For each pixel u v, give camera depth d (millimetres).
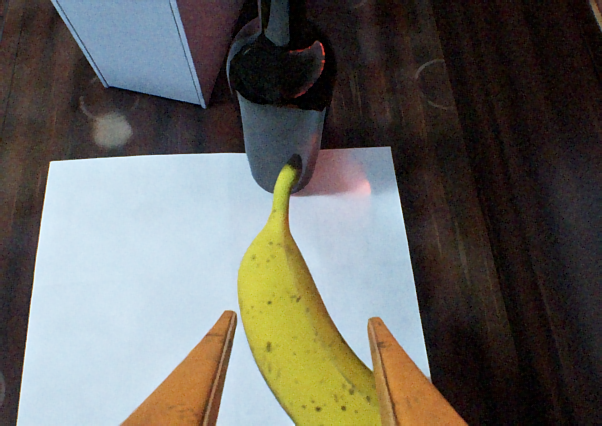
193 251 432
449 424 117
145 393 385
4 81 493
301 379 143
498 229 431
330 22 546
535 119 361
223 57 514
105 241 432
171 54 416
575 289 326
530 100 366
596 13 275
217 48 484
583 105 305
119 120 482
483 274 440
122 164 463
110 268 422
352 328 414
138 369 392
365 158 479
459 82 496
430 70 527
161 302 414
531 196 373
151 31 392
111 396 383
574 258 324
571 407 339
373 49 534
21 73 498
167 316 410
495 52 416
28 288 413
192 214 447
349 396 143
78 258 424
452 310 426
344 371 146
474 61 458
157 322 407
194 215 446
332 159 477
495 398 399
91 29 407
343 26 545
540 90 352
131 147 471
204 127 484
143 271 423
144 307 411
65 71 501
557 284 346
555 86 333
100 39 418
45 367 389
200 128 484
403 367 138
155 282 420
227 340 147
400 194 467
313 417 143
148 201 449
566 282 335
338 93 509
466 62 476
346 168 474
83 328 402
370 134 491
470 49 465
